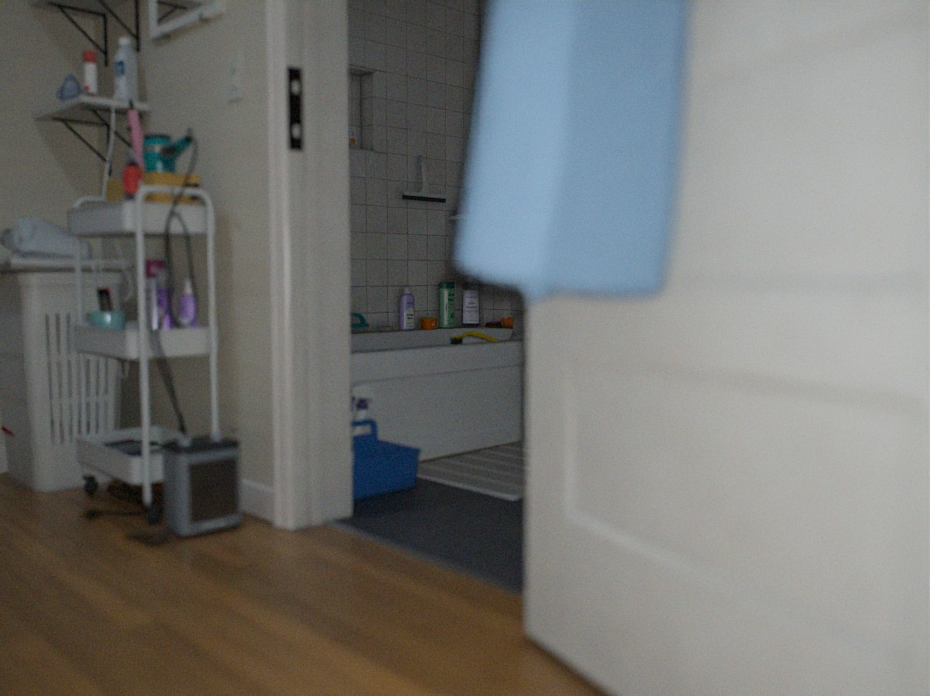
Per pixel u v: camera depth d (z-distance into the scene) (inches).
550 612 53.66
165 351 82.73
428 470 104.51
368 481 92.50
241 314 85.85
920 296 30.61
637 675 46.00
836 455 34.51
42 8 103.48
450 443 113.61
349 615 60.47
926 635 30.81
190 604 62.49
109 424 98.62
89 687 49.93
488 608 61.75
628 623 46.55
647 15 38.87
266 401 83.28
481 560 72.12
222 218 87.57
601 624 48.81
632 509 46.53
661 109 38.87
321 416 81.63
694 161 41.24
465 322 152.77
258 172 82.05
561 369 51.56
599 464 49.12
